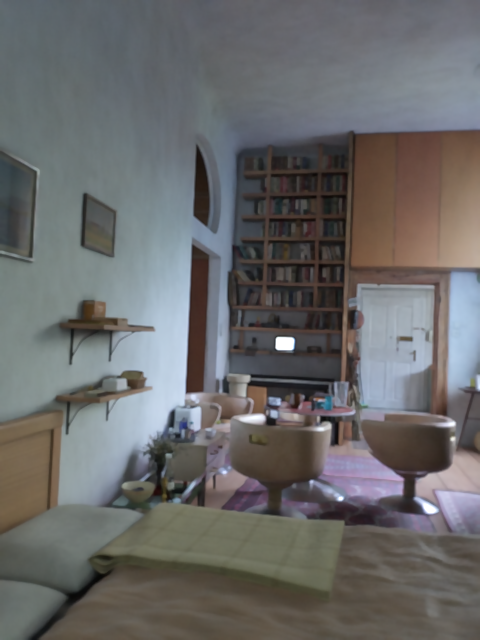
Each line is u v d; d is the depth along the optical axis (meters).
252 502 3.901
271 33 4.379
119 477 3.179
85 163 2.636
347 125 6.177
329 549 1.750
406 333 9.810
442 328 6.549
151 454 3.254
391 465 3.771
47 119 2.292
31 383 2.242
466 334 6.510
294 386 6.435
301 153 6.991
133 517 2.064
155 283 3.671
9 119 2.037
